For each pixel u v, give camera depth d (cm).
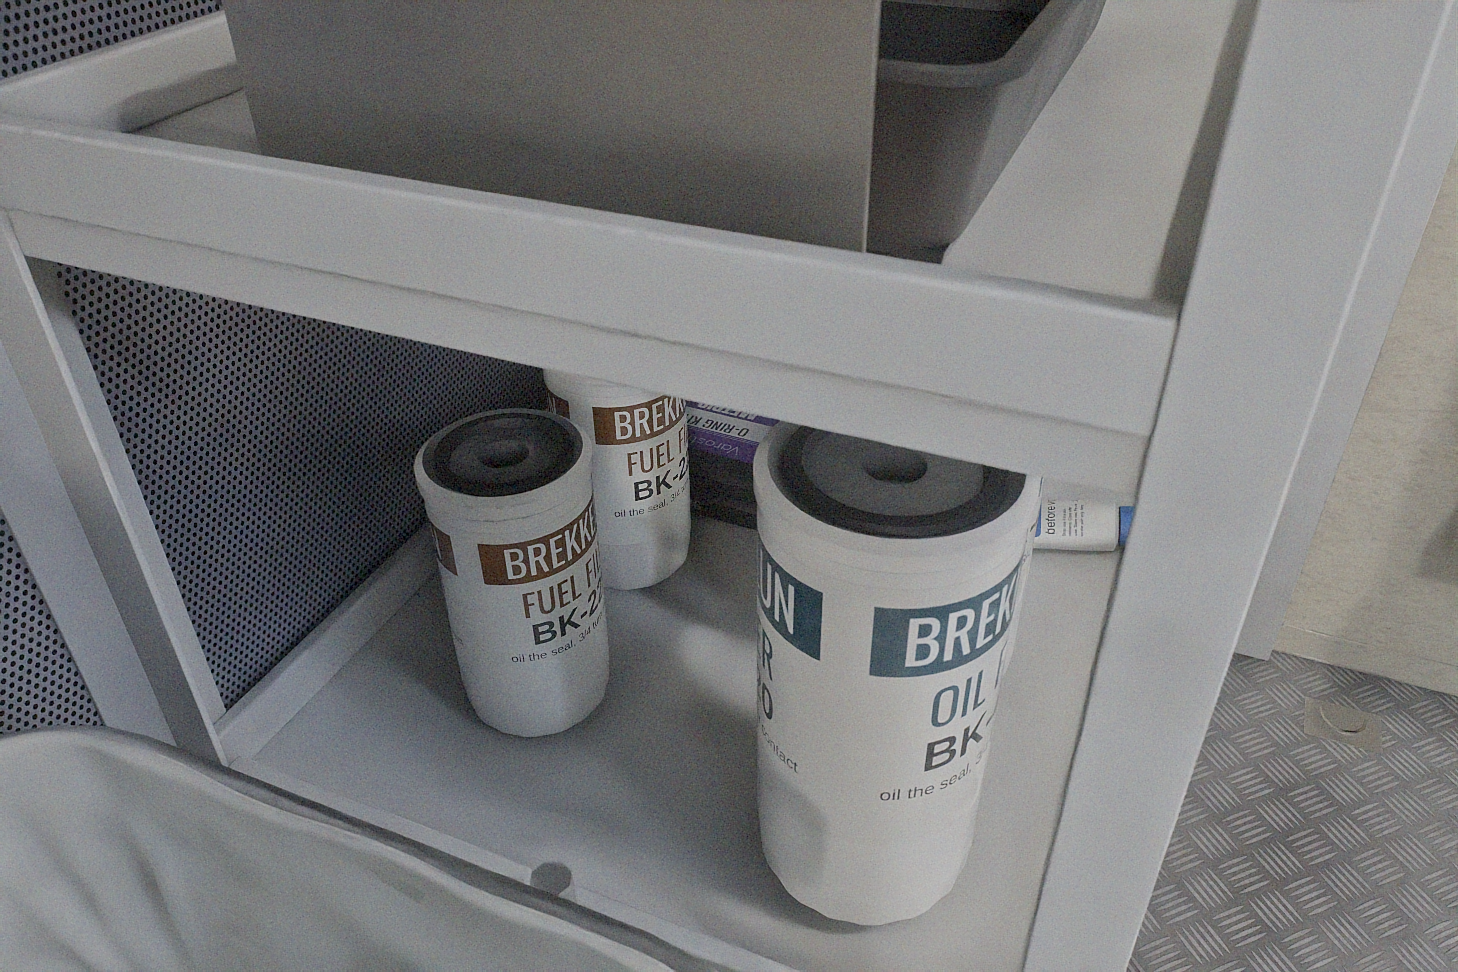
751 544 84.1
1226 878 113.4
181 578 61.6
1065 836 39.3
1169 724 34.9
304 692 70.9
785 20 32.4
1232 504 30.0
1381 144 24.1
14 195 43.2
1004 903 59.5
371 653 75.2
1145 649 33.7
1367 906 110.7
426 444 61.3
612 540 75.4
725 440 87.3
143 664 59.9
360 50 38.8
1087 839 39.0
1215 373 28.3
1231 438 29.0
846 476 46.8
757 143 34.9
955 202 37.5
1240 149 25.3
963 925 58.5
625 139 36.6
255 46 40.5
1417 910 110.3
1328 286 26.1
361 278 38.4
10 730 53.9
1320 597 133.4
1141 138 49.1
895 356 31.7
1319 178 25.0
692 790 65.7
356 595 74.6
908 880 54.9
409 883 39.8
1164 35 62.5
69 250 44.2
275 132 42.4
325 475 70.7
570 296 35.1
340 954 44.1
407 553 78.2
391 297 38.7
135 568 54.8
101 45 50.4
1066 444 31.5
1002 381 30.8
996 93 34.9
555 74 36.3
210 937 49.0
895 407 33.0
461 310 37.8
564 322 36.3
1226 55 59.2
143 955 50.1
